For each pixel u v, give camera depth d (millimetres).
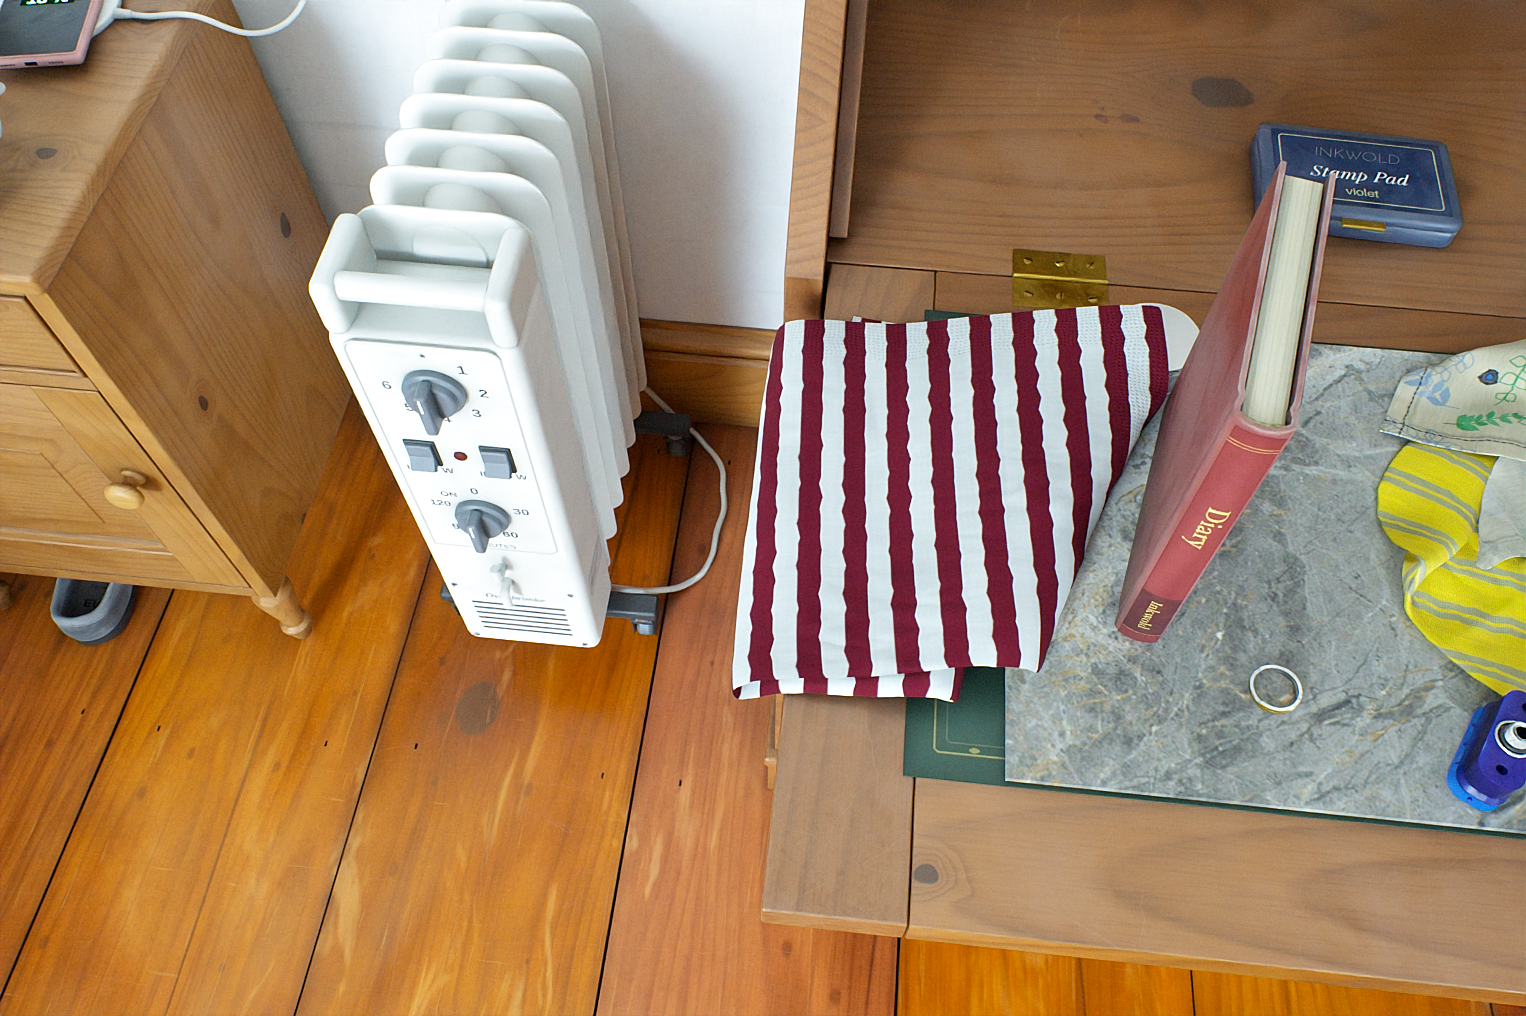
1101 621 498
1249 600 504
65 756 1256
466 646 1327
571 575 1088
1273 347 388
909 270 608
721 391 1435
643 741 1269
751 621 500
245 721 1278
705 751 1263
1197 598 504
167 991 1132
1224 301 463
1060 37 709
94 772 1247
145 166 920
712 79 1078
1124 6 726
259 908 1174
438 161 897
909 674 474
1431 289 603
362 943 1157
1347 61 699
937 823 456
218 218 1032
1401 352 577
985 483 517
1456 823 453
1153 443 547
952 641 474
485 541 1004
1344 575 510
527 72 920
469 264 871
